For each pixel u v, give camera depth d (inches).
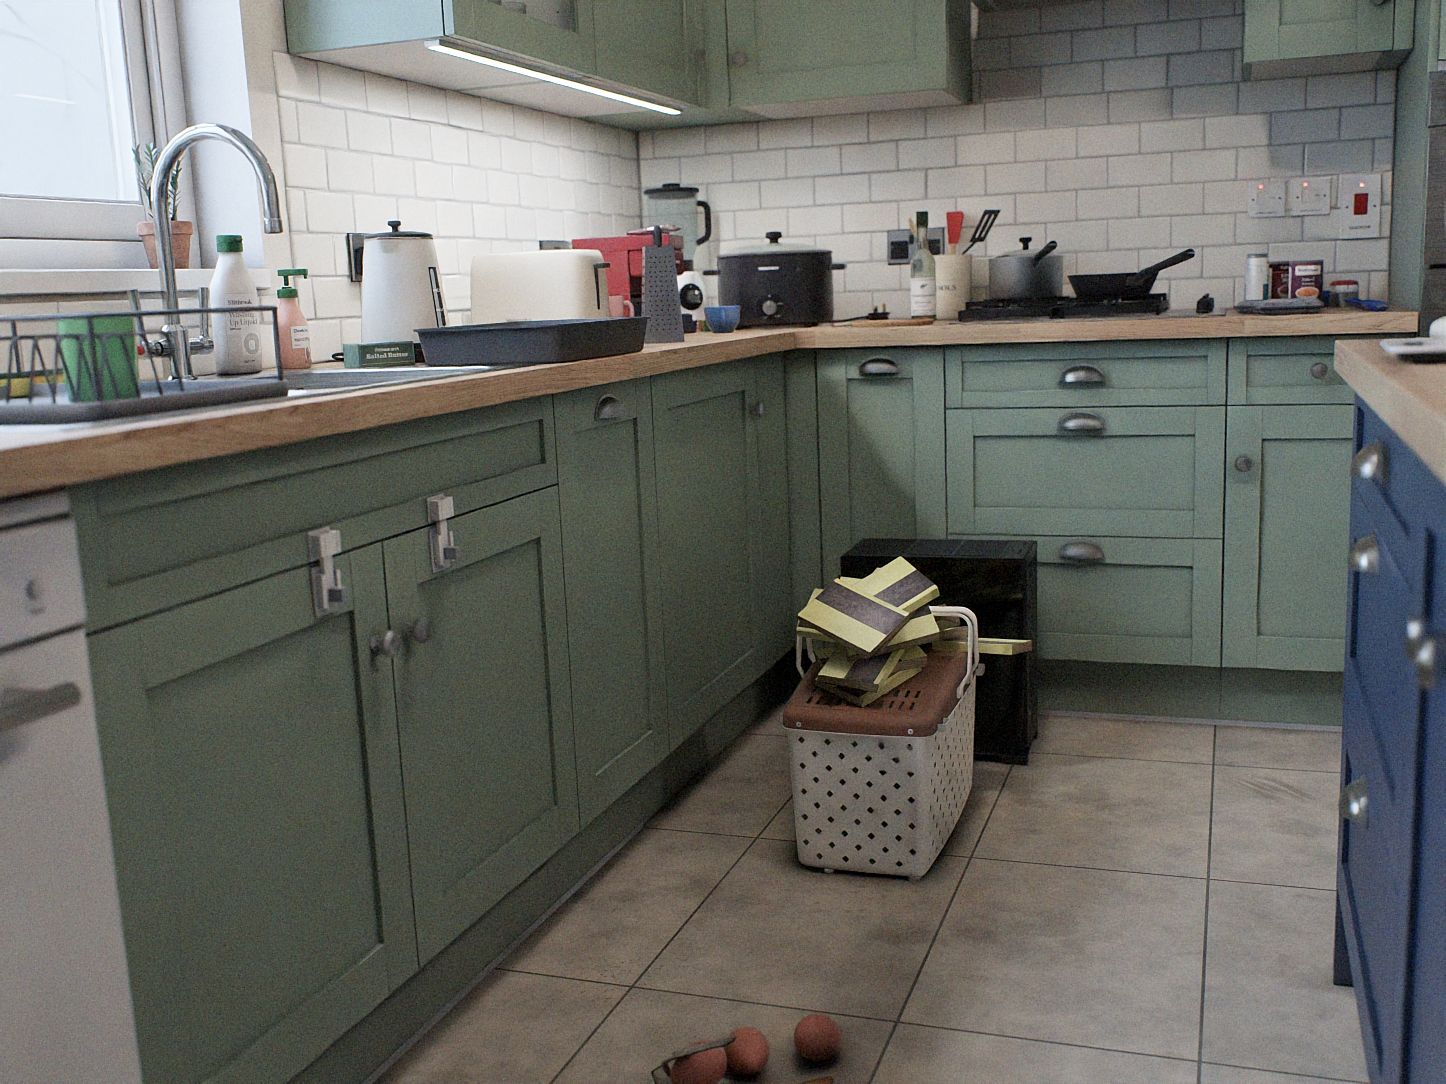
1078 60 139.63
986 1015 78.70
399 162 111.97
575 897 96.48
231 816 60.16
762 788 115.90
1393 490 58.95
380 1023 75.24
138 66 93.63
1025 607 116.04
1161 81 137.48
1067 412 123.93
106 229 91.32
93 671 52.23
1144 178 139.59
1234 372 118.80
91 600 52.07
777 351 124.56
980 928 89.27
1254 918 88.95
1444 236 110.32
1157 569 124.12
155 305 86.87
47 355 79.03
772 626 130.06
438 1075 75.00
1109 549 124.88
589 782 93.29
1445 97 108.58
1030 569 118.22
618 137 151.47
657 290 111.56
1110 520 124.39
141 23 93.80
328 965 66.92
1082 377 121.94
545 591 86.73
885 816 96.11
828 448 131.68
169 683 56.46
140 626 54.46
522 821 85.17
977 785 114.44
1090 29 138.81
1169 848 100.30
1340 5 120.20
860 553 120.18
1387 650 59.87
